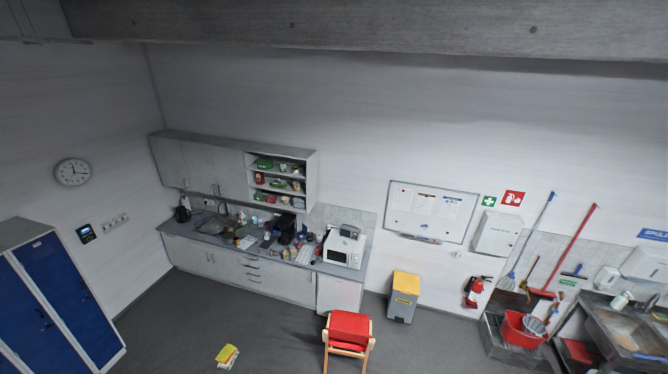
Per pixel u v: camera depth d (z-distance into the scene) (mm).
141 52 2972
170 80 3090
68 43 2106
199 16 1932
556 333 3038
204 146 2971
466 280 3150
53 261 2092
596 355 2894
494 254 2719
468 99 2281
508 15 1431
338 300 3108
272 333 3140
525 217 2601
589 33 1370
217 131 3227
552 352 3078
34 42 1924
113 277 3089
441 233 2945
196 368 2759
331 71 2510
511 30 1455
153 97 3203
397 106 2479
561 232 2564
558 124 2172
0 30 1942
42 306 2077
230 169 3013
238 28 1889
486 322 3136
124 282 3235
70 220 2573
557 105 2116
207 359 2844
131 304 3370
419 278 3348
